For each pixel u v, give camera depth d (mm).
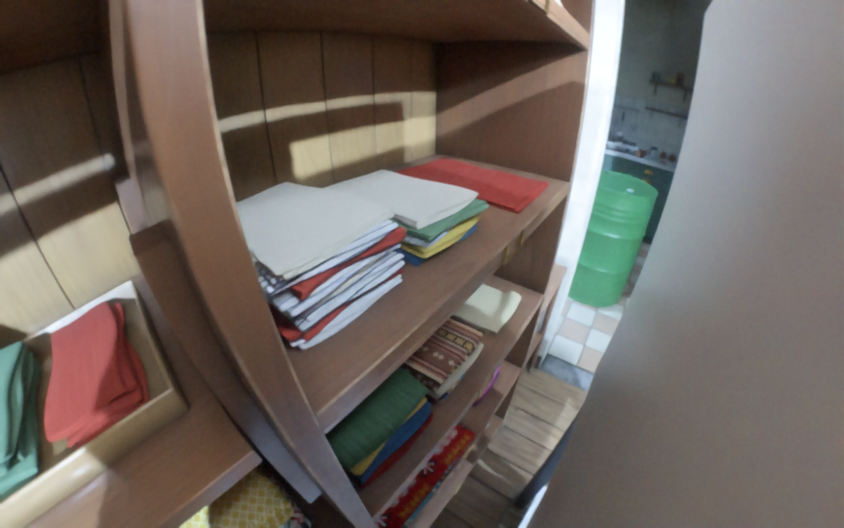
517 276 961
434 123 895
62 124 235
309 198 361
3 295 214
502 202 579
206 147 105
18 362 169
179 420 204
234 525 264
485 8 361
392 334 305
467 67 753
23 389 150
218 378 182
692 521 62
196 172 105
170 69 81
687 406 113
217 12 259
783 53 76
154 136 87
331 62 554
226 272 131
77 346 211
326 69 552
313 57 518
